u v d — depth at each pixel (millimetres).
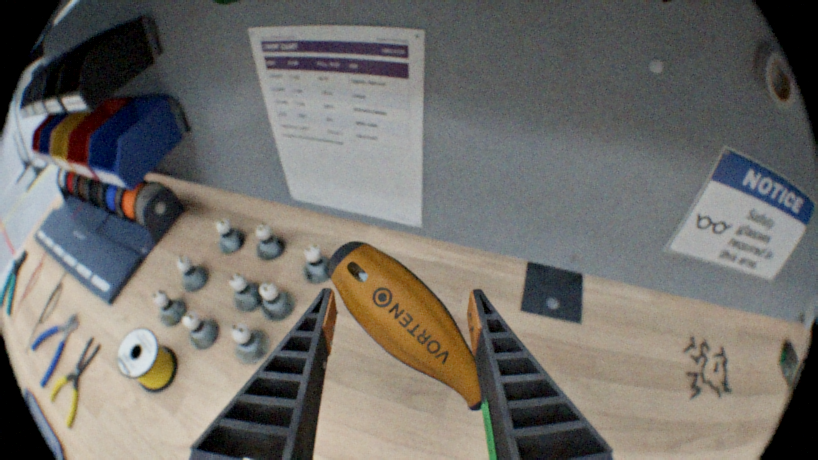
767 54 157
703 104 245
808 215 233
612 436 352
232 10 326
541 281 505
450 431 374
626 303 477
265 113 426
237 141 479
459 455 355
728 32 185
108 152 439
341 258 156
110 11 347
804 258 273
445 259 540
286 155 467
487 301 152
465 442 365
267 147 470
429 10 281
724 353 394
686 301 470
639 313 464
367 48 324
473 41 291
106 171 395
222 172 544
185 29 356
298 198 526
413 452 359
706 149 273
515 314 475
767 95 188
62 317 446
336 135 417
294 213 609
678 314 456
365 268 152
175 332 452
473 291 159
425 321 145
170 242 568
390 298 146
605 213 376
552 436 97
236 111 437
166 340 442
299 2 305
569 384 404
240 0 302
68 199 666
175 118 463
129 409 364
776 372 345
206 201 637
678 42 219
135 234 578
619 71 262
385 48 319
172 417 367
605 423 364
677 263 385
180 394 390
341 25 313
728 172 274
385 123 384
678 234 353
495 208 426
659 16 212
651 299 478
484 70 308
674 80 245
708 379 378
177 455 334
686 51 221
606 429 359
